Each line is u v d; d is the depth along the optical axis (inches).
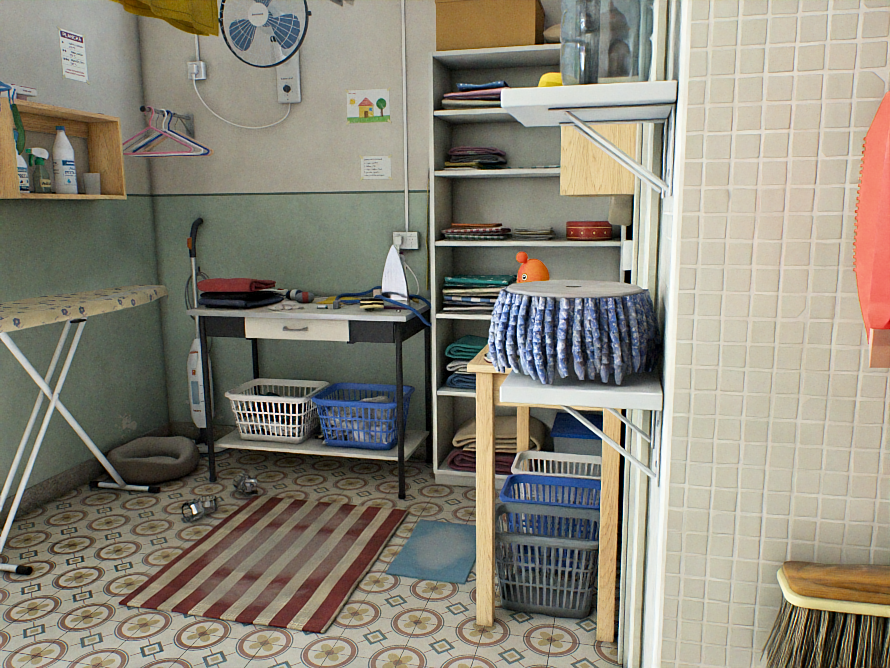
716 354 24.51
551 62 119.89
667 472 25.62
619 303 26.09
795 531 24.89
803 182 22.96
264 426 129.83
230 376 148.45
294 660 78.10
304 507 117.46
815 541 24.79
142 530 110.29
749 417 24.60
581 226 115.54
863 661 22.88
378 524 111.05
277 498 121.15
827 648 23.41
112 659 78.59
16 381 114.31
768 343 24.05
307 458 141.51
